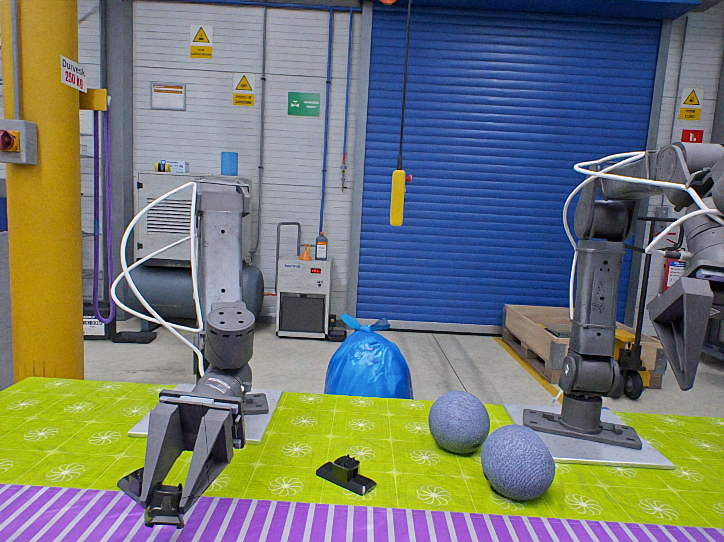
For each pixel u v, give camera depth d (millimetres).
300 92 4520
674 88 4529
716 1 4107
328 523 596
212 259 734
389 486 684
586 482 722
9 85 1641
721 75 4485
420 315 4724
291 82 4512
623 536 602
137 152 4587
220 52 4474
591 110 4486
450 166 4543
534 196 4581
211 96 4524
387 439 822
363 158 4513
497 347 4376
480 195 4578
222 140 4575
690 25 4459
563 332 4280
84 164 4599
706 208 512
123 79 4314
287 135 4571
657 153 614
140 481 616
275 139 4576
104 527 567
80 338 1874
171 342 3993
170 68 4496
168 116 4545
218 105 4534
